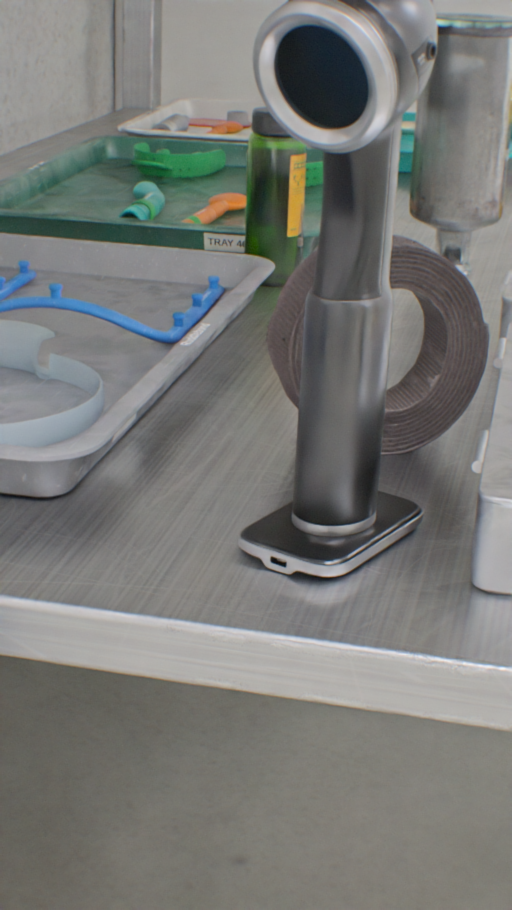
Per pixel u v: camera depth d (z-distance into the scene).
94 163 1.184
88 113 1.589
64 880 0.739
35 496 0.533
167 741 0.865
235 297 0.731
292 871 0.752
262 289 0.837
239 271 0.816
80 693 0.914
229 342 0.733
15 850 0.761
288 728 0.884
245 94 1.626
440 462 0.583
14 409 0.615
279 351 0.569
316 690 0.442
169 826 0.786
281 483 0.556
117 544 0.498
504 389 0.555
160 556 0.490
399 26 0.420
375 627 0.447
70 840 0.771
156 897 0.729
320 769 0.843
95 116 1.612
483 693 0.430
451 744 0.873
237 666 0.446
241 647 0.443
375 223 0.459
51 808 0.797
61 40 1.484
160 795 0.813
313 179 1.129
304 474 0.487
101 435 0.536
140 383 0.595
